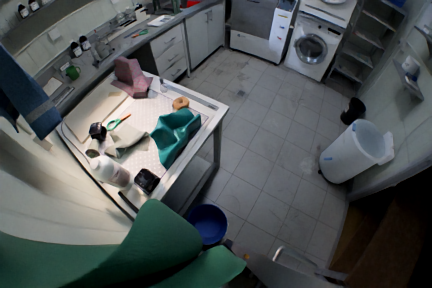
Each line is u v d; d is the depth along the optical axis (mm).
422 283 553
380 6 1121
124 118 840
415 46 713
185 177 1330
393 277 525
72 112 894
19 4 545
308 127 1717
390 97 1074
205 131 790
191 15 1570
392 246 647
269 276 200
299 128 1715
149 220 249
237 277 768
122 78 1011
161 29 1336
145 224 230
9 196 142
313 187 1379
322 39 1600
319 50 2073
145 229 218
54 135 774
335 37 1489
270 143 1639
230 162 1559
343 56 2005
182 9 1575
